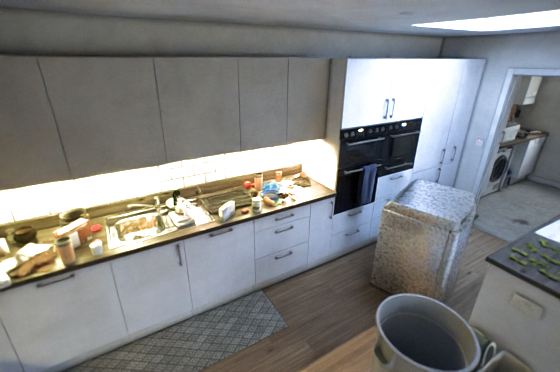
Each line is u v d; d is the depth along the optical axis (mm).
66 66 1736
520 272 1897
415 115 3224
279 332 2528
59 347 2067
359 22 2280
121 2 1493
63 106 1792
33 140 1774
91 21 2028
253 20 2247
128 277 2151
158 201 2589
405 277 2765
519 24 2698
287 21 2289
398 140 3268
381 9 1604
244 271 2710
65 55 2019
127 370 2208
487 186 4941
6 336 1874
